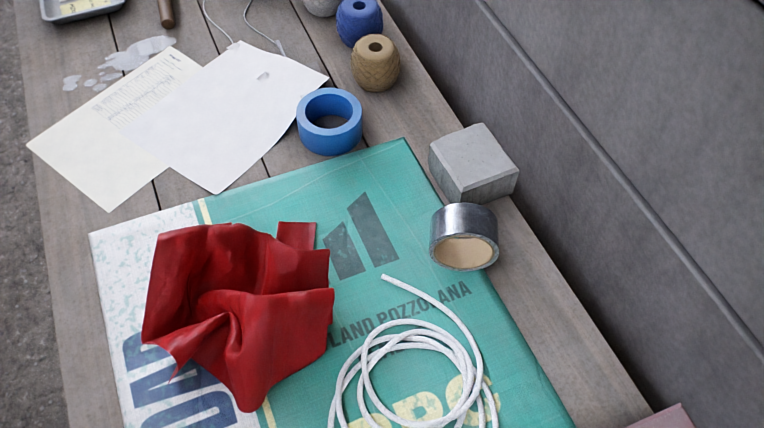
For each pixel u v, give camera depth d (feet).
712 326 2.468
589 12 2.582
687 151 2.308
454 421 2.433
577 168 3.017
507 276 2.821
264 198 3.026
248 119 3.316
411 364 2.561
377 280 2.783
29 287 5.626
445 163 2.947
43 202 2.977
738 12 1.909
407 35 4.573
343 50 3.670
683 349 2.690
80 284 2.732
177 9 3.841
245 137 3.256
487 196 3.002
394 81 3.468
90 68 3.514
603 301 3.183
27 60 3.539
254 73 3.465
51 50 3.592
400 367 2.552
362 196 3.051
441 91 4.302
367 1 3.559
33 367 5.198
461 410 2.410
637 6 2.312
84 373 2.502
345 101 3.244
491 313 2.706
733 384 2.454
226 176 3.103
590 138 2.871
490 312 2.709
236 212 2.973
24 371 5.175
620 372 2.575
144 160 3.142
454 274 2.813
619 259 2.930
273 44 3.682
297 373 2.525
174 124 3.290
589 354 2.617
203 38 3.694
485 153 2.983
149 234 2.886
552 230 3.445
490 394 2.475
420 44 4.392
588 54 2.675
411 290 2.736
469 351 2.602
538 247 2.917
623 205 2.767
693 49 2.127
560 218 3.321
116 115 3.311
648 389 3.050
